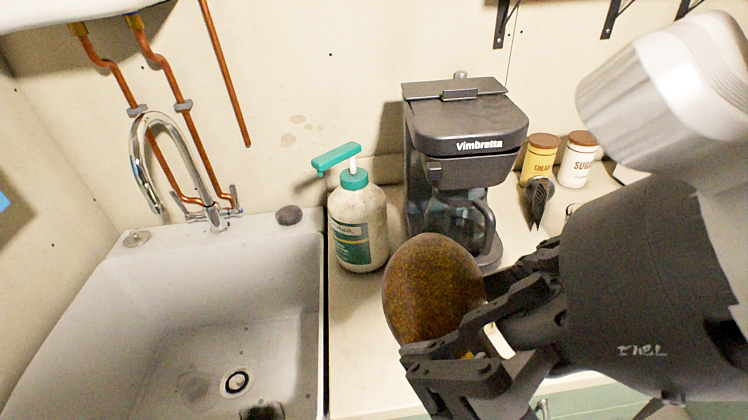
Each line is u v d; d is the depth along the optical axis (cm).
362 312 62.3
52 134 77.2
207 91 75.7
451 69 79.2
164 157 83.9
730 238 7.9
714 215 8.3
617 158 7.6
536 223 75.2
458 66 79.0
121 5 47.0
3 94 66.3
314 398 85.8
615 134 7.4
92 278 80.7
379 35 73.0
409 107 58.2
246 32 69.7
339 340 58.1
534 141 82.8
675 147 7.1
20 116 69.9
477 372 11.9
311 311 105.6
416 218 76.3
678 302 8.8
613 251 10.4
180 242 88.8
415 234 72.1
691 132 6.6
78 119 76.0
